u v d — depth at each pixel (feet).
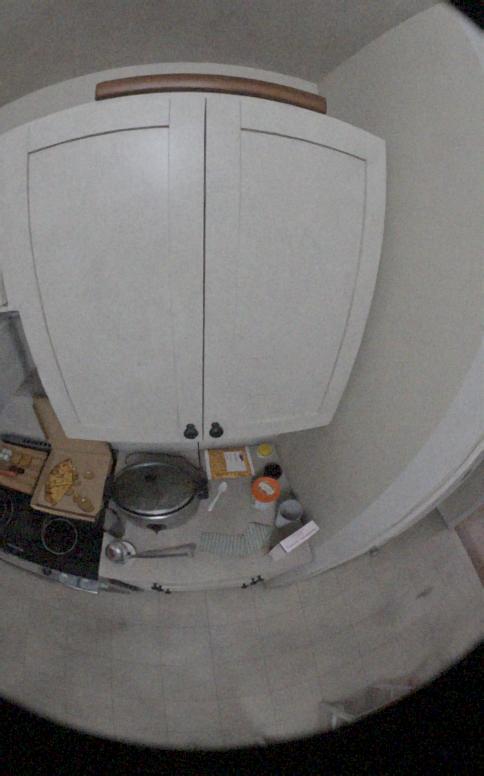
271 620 2.174
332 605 2.160
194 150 0.935
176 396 1.615
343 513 1.550
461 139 0.373
